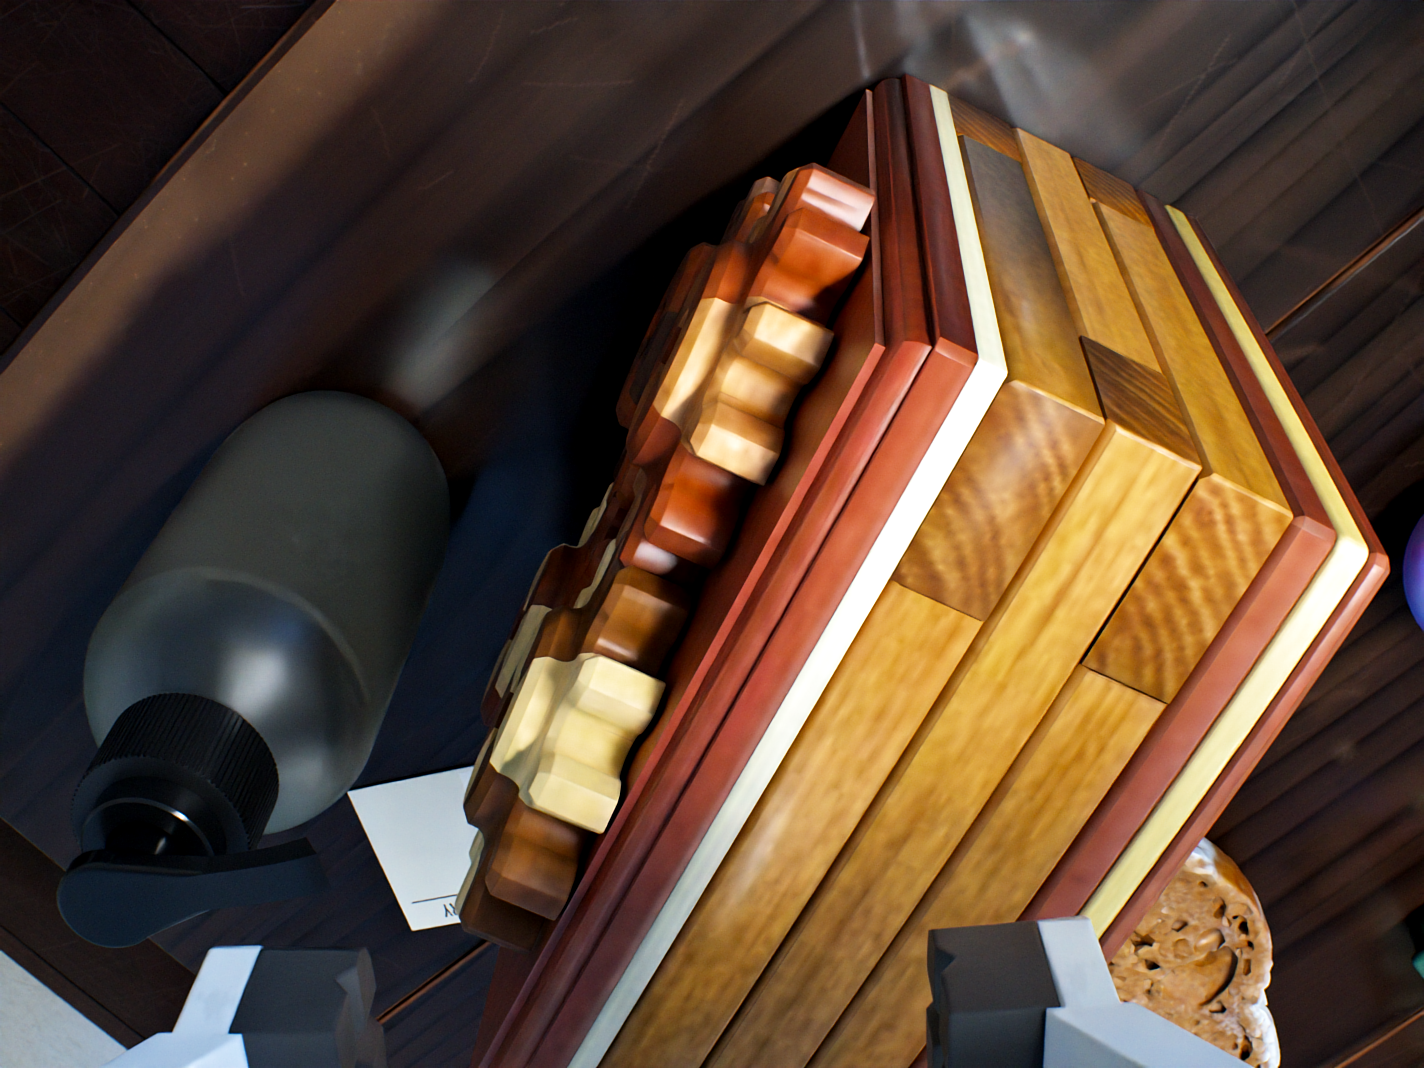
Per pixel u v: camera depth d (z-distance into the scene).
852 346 0.221
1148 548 0.211
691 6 0.324
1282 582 0.212
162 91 1.269
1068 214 0.286
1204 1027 0.403
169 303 0.356
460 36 0.329
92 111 1.277
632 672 0.240
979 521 0.211
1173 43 0.321
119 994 1.658
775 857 0.234
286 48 0.331
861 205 0.249
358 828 0.410
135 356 0.361
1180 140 0.329
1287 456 0.226
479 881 0.255
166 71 1.262
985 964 0.158
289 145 0.340
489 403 0.361
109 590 0.386
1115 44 0.322
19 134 1.287
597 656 0.240
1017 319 0.223
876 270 0.232
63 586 0.386
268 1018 0.154
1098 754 0.224
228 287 0.353
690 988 0.245
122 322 0.358
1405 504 0.359
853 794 0.229
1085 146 0.331
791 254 0.237
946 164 0.277
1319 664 0.216
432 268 0.349
